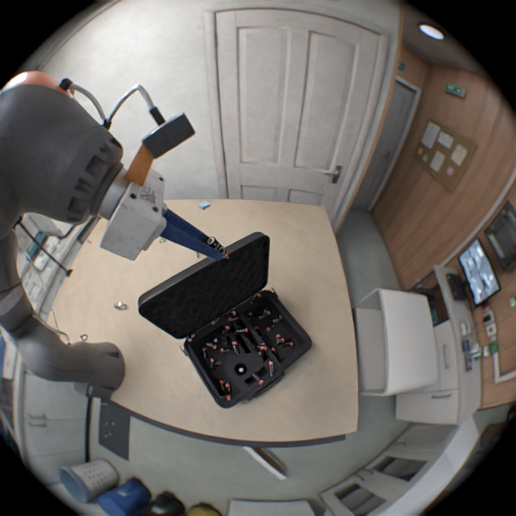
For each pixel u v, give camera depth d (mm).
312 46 402
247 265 506
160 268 834
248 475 708
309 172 1096
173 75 572
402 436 685
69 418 530
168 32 307
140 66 466
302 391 530
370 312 922
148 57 426
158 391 510
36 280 656
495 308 370
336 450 793
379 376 695
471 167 520
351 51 360
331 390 522
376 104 581
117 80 498
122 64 408
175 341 634
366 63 388
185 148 1017
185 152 1044
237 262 464
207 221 1028
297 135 890
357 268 1808
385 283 1688
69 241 862
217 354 596
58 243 789
